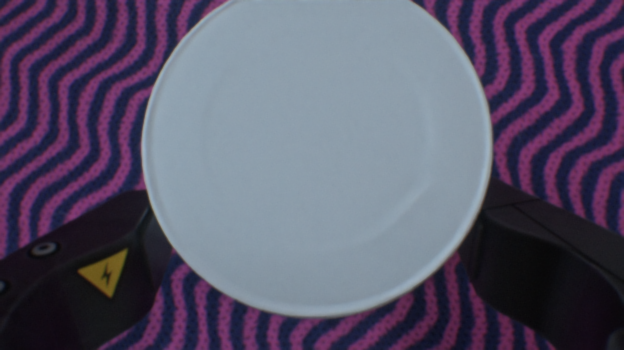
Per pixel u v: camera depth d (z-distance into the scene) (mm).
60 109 177
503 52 173
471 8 177
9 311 83
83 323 102
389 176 107
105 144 174
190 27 181
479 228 110
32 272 93
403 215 106
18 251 100
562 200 164
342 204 107
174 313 163
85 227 108
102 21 183
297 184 108
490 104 171
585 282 93
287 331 161
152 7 183
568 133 168
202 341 162
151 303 116
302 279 105
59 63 181
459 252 126
